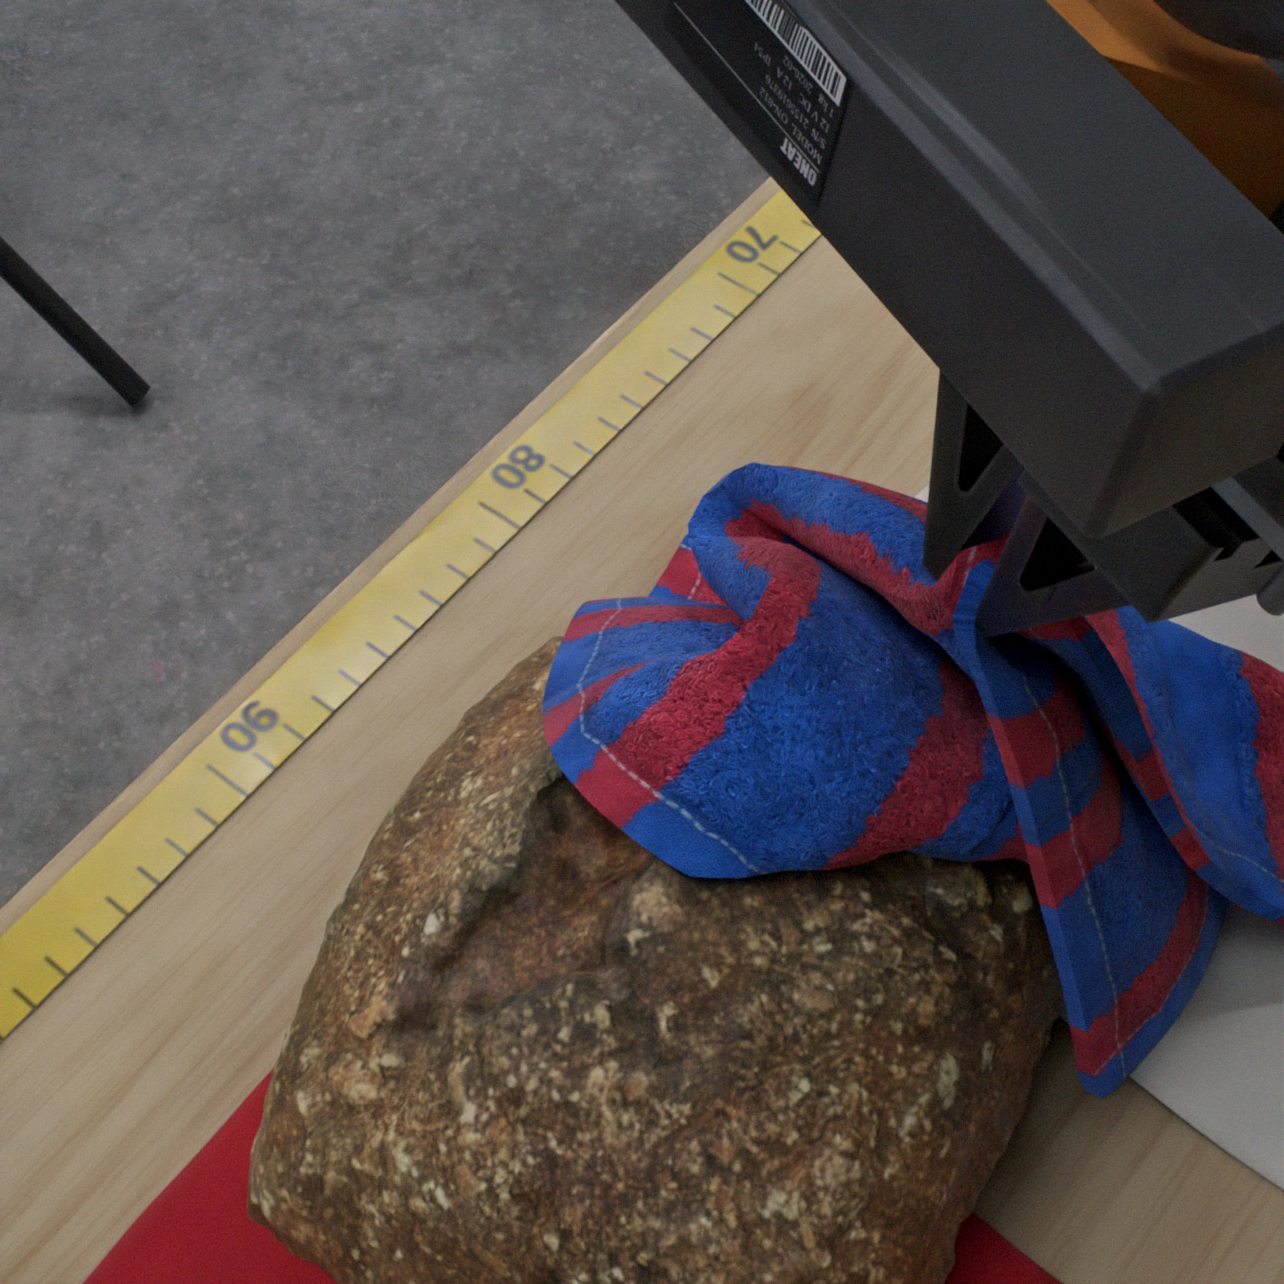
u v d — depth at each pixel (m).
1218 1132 0.472
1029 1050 0.447
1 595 1.589
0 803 1.489
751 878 0.415
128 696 1.532
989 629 0.388
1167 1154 0.471
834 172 0.259
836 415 0.593
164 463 1.649
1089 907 0.426
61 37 1.938
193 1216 0.475
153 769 0.543
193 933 0.516
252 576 1.584
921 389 0.596
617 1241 0.398
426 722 0.546
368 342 1.705
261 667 0.558
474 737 0.459
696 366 0.606
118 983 0.510
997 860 0.443
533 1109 0.402
